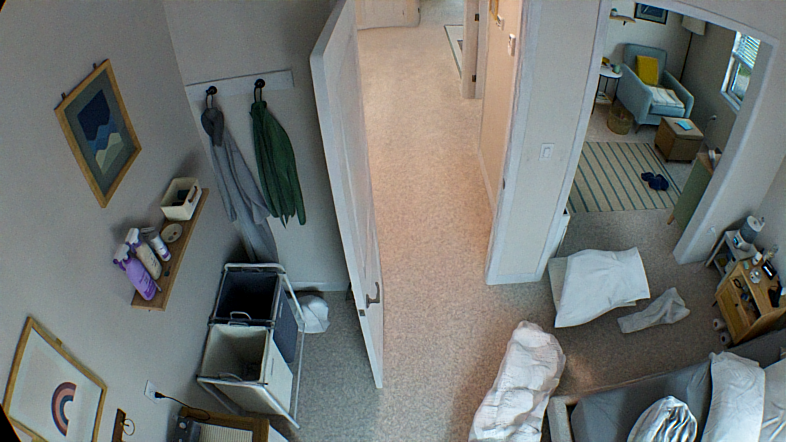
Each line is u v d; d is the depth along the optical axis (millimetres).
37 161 787
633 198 3491
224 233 2271
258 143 1859
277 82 1771
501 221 2454
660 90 4137
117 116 1204
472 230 3283
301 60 1722
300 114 1919
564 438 1812
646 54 4228
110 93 1142
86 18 925
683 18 3821
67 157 938
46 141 825
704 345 2326
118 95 1182
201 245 1960
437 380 2387
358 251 1561
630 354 2388
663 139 3884
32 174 766
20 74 656
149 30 1365
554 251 2966
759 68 1686
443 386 2356
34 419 589
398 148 4092
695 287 2715
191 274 1823
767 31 1442
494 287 2881
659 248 3045
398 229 3313
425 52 5842
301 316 2538
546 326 2621
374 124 4423
